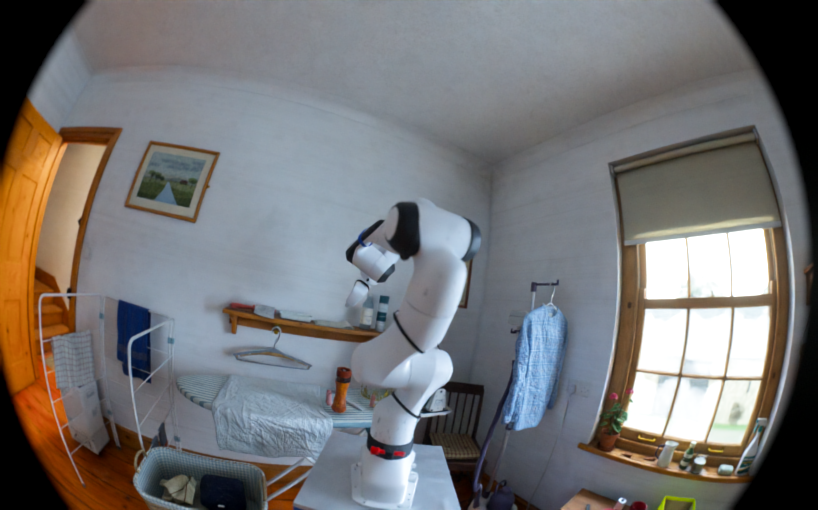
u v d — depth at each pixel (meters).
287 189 1.315
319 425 0.775
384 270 0.842
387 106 1.452
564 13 0.524
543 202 1.517
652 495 0.367
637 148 0.879
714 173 0.472
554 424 1.075
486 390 1.625
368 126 1.561
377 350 0.514
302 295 1.325
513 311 1.178
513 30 0.723
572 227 1.286
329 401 0.947
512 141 1.561
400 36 0.892
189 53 0.795
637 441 0.658
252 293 1.202
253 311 1.100
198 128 1.055
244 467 0.606
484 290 1.905
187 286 1.033
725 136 0.339
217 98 1.097
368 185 1.539
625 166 0.982
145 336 0.813
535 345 1.027
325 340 1.363
